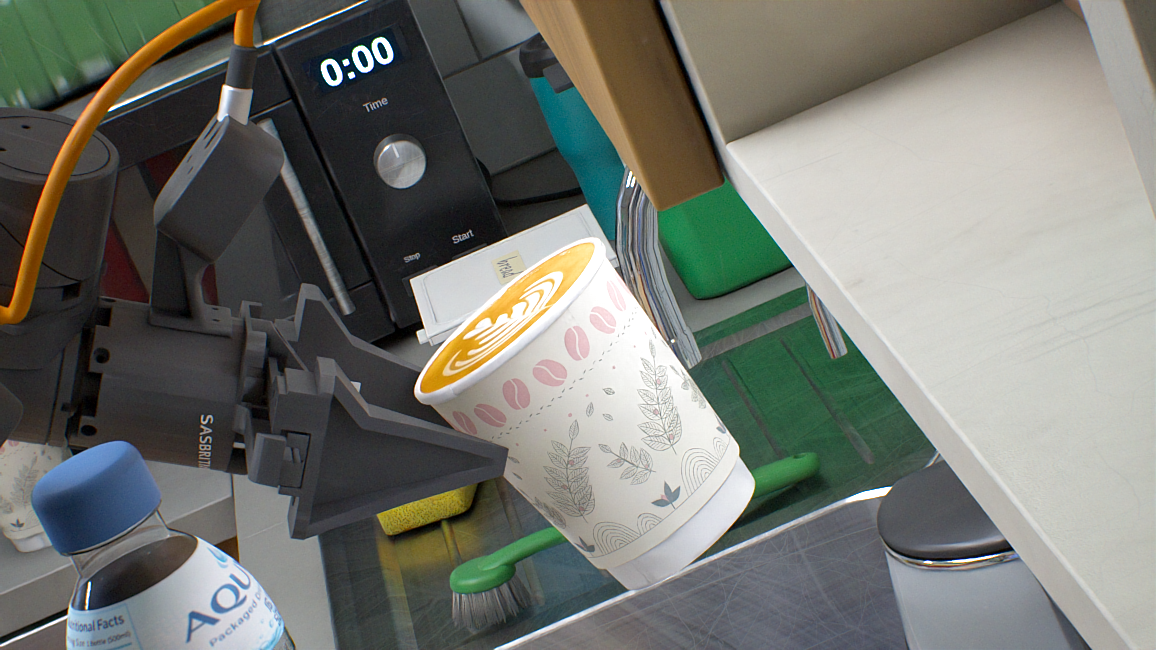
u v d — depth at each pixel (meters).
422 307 2.295
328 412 1.063
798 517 1.861
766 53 0.695
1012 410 0.498
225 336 1.107
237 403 1.099
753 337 2.196
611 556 1.133
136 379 1.093
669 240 2.282
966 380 0.517
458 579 1.892
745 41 0.693
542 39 2.514
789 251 0.651
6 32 2.465
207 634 0.857
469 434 1.124
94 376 1.100
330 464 1.096
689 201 2.260
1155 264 0.531
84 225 1.068
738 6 0.691
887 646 1.882
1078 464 0.469
